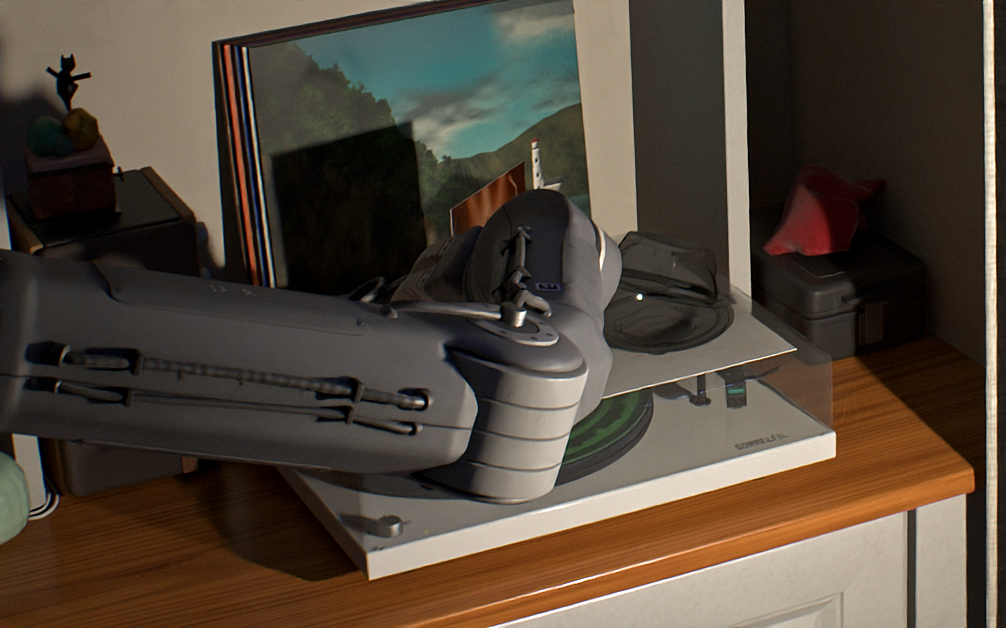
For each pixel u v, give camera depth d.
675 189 2.620
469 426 1.558
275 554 2.204
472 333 1.571
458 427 1.554
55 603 2.125
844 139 2.678
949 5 2.459
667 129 2.612
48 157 2.234
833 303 2.509
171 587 2.152
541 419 1.574
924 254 2.580
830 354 2.524
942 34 2.479
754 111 2.745
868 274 2.525
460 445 1.559
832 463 2.346
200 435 1.479
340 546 2.217
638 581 2.195
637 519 2.258
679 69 2.564
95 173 2.240
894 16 2.549
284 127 2.450
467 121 2.536
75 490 2.277
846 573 2.319
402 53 2.491
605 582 2.179
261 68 2.428
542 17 2.552
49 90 2.376
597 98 2.652
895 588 2.351
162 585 2.155
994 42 2.172
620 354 2.291
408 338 1.547
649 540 2.224
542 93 2.567
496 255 1.899
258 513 2.270
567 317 1.689
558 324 1.669
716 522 2.251
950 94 2.486
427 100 2.512
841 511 2.275
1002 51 2.177
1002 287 2.249
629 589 2.215
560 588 2.160
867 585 2.335
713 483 2.261
